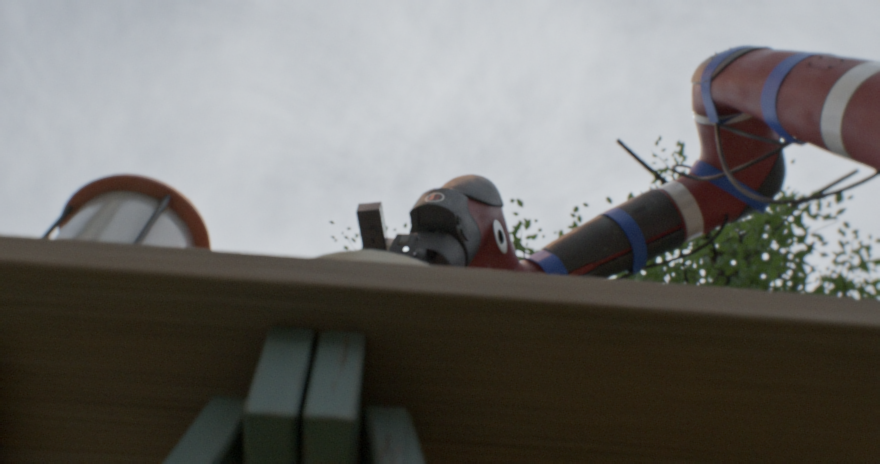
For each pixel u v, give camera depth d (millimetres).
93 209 529
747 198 1099
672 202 1096
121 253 370
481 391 392
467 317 371
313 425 322
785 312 378
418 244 896
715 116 1049
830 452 412
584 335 376
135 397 392
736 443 409
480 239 979
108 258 366
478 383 389
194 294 364
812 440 408
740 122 1060
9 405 394
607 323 373
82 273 358
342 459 331
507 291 372
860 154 798
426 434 405
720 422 402
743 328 375
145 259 368
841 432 406
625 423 402
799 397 395
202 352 379
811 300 390
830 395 394
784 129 916
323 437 325
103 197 545
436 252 889
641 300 376
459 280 377
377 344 378
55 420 398
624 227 1080
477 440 407
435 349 380
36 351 378
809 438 407
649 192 1118
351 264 380
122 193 548
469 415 399
